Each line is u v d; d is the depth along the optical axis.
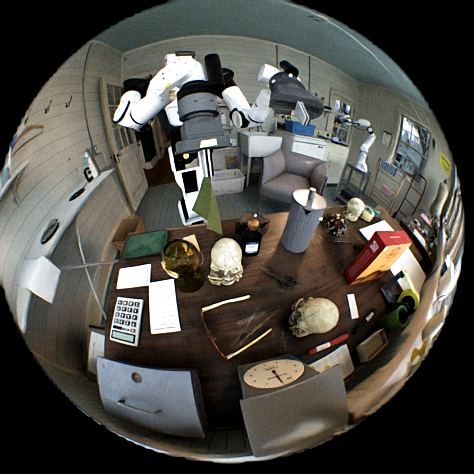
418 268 0.331
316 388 0.095
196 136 0.255
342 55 0.669
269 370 0.202
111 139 1.210
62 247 0.635
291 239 0.493
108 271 1.195
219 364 0.265
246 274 0.463
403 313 0.190
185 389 0.164
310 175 1.532
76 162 0.777
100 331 0.393
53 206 0.555
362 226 0.618
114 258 1.348
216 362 0.269
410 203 1.278
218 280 0.402
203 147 0.268
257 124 0.507
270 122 2.202
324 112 2.073
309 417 0.057
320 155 1.987
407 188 1.377
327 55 0.905
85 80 0.424
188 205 0.852
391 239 0.264
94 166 0.800
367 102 1.501
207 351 0.290
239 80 1.607
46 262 0.275
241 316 0.363
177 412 0.117
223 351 0.291
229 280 0.403
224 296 0.409
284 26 0.482
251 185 2.476
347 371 0.186
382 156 1.800
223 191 2.200
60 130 0.455
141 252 0.521
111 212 1.437
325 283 0.416
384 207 2.069
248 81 1.632
